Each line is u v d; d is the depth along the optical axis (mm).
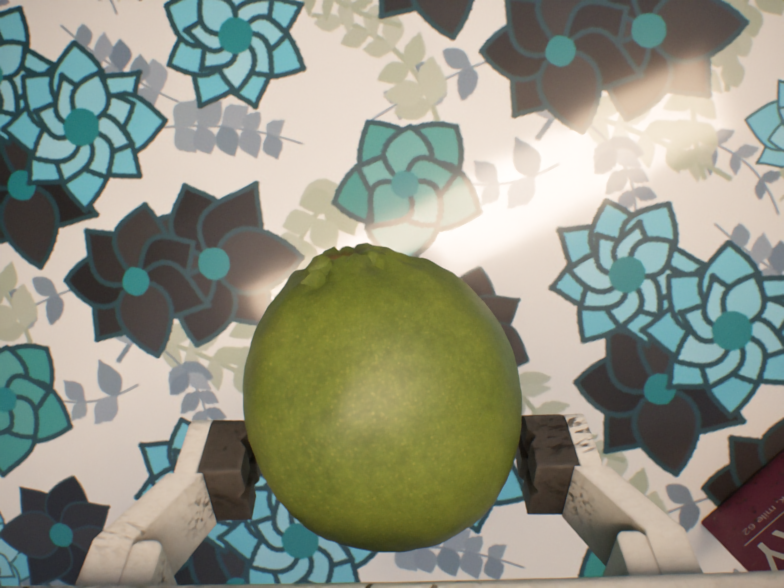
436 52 410
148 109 426
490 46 408
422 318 121
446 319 124
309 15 414
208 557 443
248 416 132
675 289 409
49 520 450
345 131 417
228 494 140
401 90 413
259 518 439
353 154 418
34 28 428
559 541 425
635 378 414
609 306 413
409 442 116
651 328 412
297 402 120
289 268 426
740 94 399
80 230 434
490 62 408
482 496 130
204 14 419
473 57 409
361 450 116
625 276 411
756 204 402
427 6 409
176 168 427
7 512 452
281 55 417
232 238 427
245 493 142
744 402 411
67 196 434
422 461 117
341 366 118
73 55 427
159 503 127
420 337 119
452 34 409
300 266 425
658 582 105
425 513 122
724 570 418
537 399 420
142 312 435
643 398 415
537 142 409
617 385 416
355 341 118
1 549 454
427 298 125
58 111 430
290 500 128
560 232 412
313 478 121
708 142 402
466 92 410
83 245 435
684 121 402
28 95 431
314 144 419
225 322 431
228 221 427
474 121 411
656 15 399
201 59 421
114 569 115
